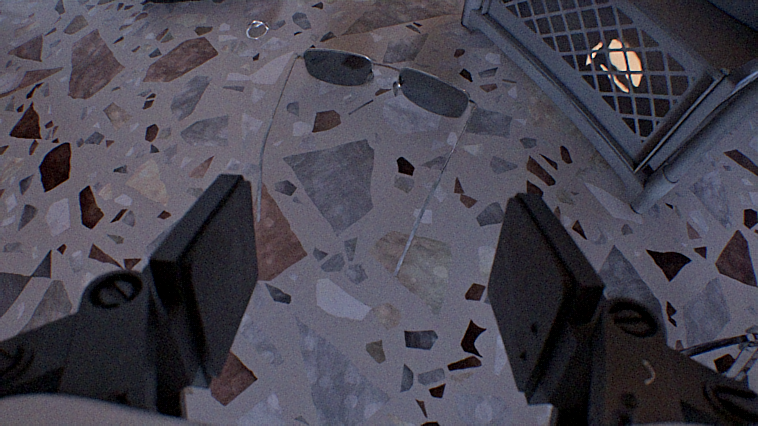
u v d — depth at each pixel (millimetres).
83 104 313
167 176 278
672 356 56
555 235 77
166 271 62
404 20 355
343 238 259
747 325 229
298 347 229
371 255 254
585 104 277
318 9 362
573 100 280
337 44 338
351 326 235
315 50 290
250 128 297
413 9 363
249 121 300
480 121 303
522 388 76
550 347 70
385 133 296
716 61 313
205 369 74
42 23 377
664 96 208
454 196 274
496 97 314
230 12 363
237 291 90
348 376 222
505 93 317
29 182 276
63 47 354
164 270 62
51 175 279
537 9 324
